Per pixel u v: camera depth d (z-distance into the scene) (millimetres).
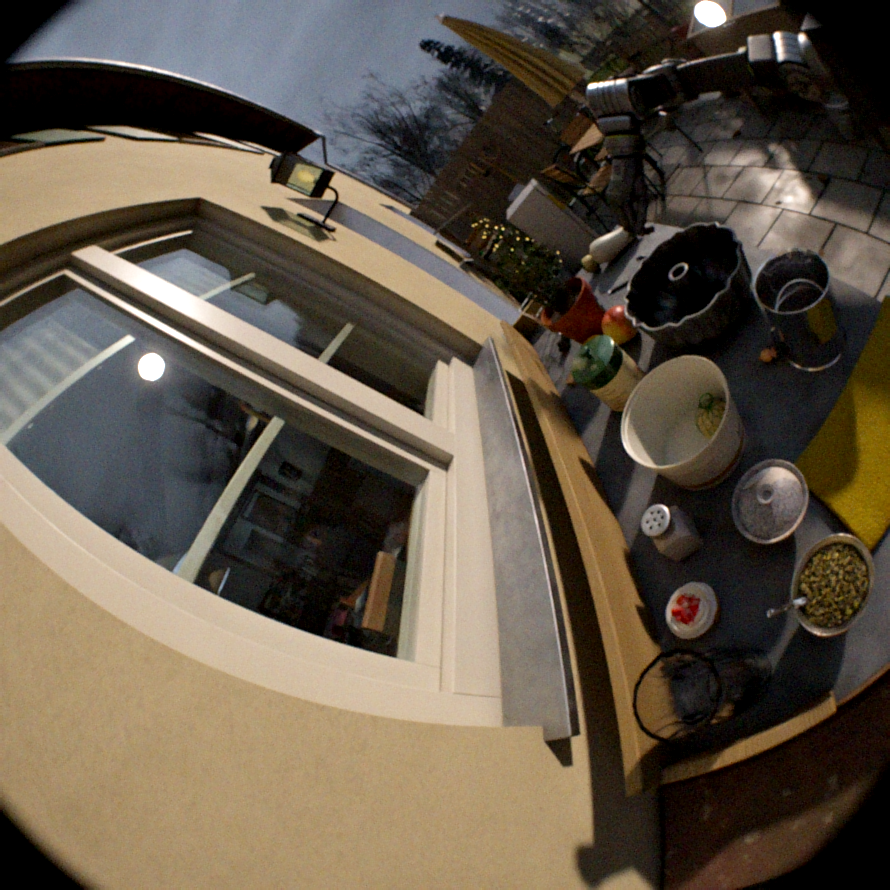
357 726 214
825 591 121
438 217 4229
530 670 357
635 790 156
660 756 186
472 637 420
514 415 753
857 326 179
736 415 307
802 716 91
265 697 195
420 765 209
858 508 149
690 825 153
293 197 1463
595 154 3405
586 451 629
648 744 194
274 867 85
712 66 176
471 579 497
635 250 730
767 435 299
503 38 1395
